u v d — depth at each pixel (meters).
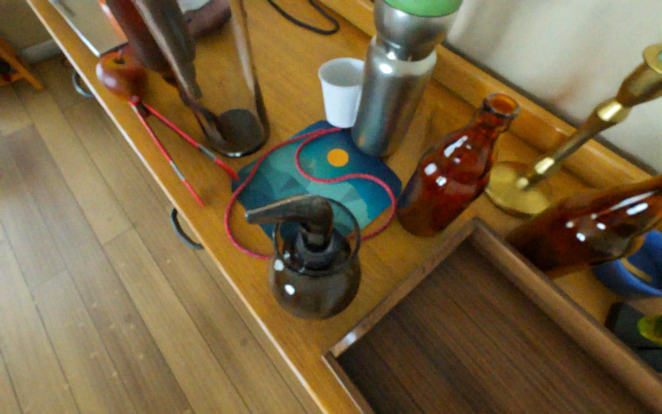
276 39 0.514
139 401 0.953
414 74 0.278
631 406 0.267
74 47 0.490
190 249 1.197
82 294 1.104
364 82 0.311
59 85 1.612
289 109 0.437
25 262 1.154
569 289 0.323
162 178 0.375
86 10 0.479
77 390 0.963
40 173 1.346
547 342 0.291
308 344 0.290
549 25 0.348
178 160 0.389
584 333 0.276
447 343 0.288
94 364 0.998
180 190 0.368
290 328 0.297
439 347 0.286
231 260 0.328
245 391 0.974
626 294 0.312
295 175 0.381
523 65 0.395
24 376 0.977
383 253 0.336
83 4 0.487
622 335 0.289
